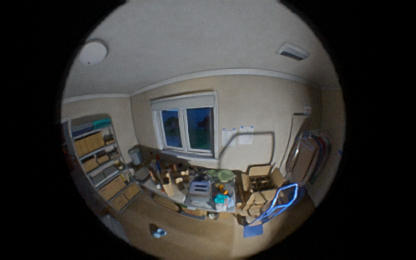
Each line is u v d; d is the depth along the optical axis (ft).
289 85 2.542
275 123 3.173
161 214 2.773
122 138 4.443
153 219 2.228
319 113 1.921
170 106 4.208
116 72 1.671
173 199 2.532
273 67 2.248
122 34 0.496
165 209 3.225
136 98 4.959
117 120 4.088
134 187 3.663
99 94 2.413
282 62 1.662
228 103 3.593
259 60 2.051
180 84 3.940
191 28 0.990
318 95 1.734
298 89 2.378
